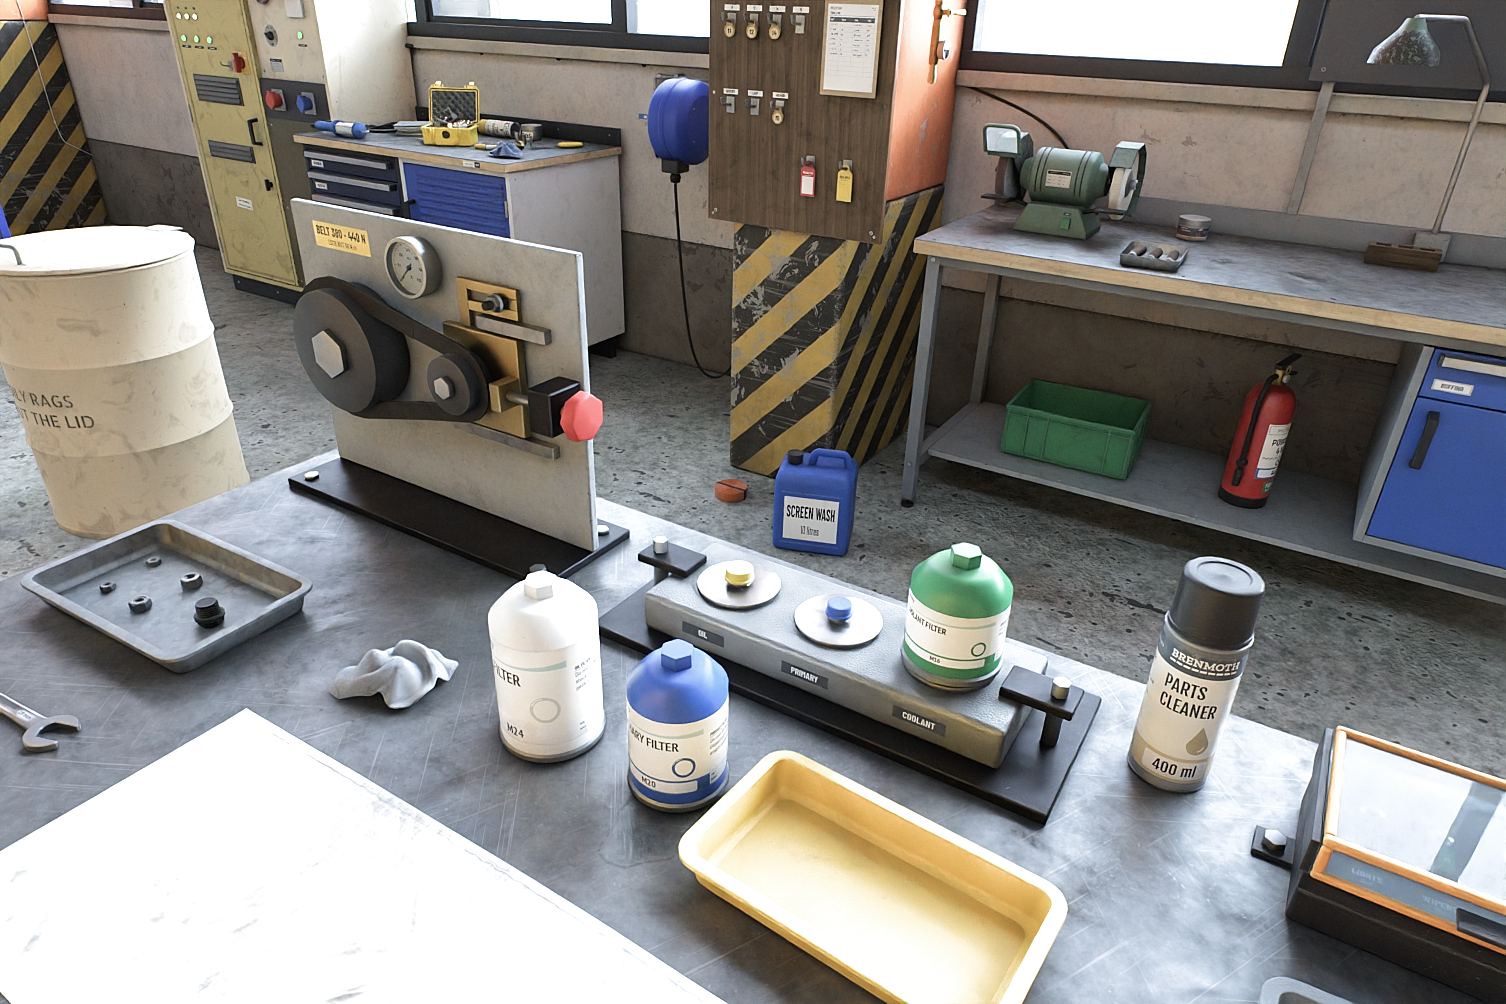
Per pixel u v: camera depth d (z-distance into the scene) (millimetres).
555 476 1095
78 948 651
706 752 754
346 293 1113
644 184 4062
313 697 890
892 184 2988
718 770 776
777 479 2784
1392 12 2493
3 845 728
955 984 642
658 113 3492
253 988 628
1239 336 3058
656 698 731
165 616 991
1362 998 645
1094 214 2867
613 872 721
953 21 3050
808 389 3082
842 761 834
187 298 2751
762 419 3228
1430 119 2599
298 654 947
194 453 2858
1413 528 2372
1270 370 3048
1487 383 2177
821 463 2840
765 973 649
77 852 723
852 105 2624
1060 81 3019
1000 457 3093
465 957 653
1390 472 2351
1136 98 2929
